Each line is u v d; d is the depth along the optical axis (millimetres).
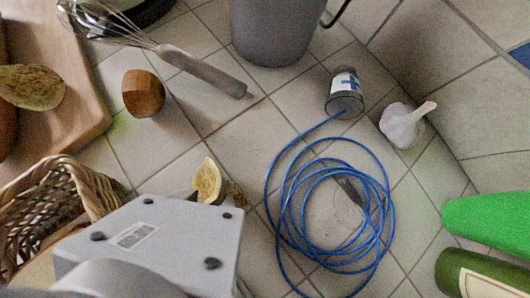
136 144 207
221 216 108
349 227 203
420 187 221
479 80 159
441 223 212
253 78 238
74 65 204
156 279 50
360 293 186
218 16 260
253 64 243
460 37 153
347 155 223
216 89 231
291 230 198
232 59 243
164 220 93
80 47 216
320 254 190
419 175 225
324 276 189
